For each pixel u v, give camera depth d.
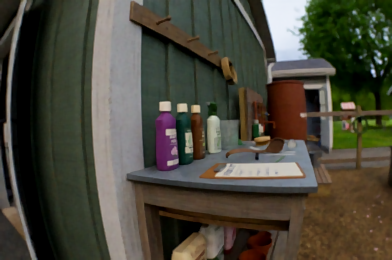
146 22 0.825
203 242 0.903
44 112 0.966
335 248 1.269
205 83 1.441
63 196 0.908
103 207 0.719
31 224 1.203
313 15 16.794
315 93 9.677
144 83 0.883
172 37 1.008
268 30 3.818
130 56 0.767
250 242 1.167
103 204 0.717
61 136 0.878
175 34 1.033
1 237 1.290
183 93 1.174
